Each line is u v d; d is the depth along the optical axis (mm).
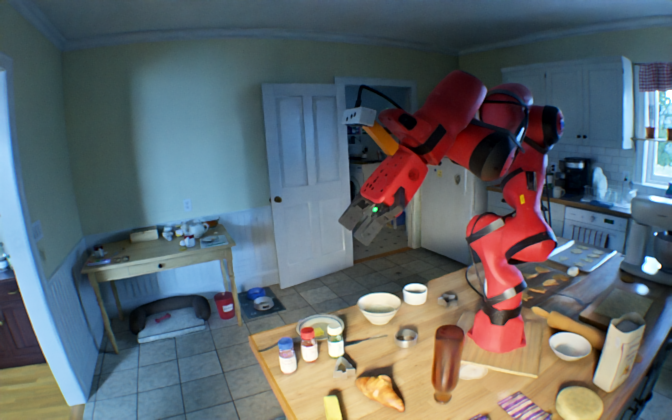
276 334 1104
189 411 1808
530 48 3276
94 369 2110
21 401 1624
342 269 3896
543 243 773
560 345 875
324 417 738
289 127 3239
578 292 1179
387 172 565
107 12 1947
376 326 1124
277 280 3626
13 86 1397
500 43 3572
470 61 4086
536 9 2411
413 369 890
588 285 1219
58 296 1810
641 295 1025
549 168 3386
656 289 1077
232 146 3171
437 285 1388
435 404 749
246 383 2091
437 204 3987
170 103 2828
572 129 2782
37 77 1763
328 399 758
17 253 1463
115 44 2480
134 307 2966
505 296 866
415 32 3401
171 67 2763
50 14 1676
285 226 3399
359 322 1157
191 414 1786
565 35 2850
